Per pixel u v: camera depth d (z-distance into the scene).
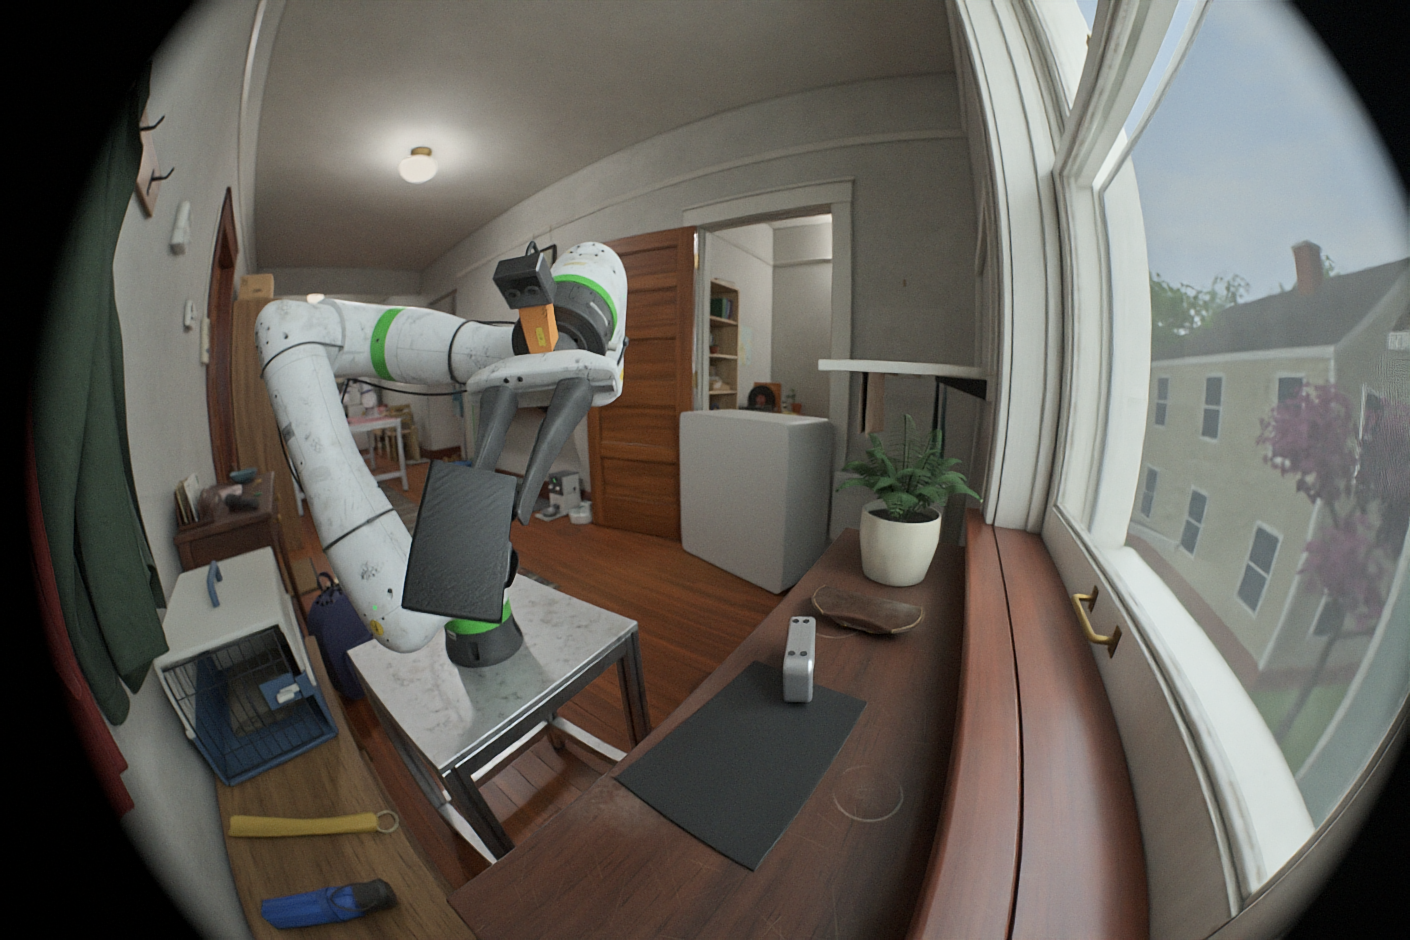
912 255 1.809
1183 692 0.162
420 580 0.192
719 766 0.330
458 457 5.396
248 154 0.751
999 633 0.408
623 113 2.042
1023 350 0.678
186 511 0.422
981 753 0.247
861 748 0.350
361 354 0.449
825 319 4.361
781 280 4.515
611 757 0.884
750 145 2.077
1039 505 0.699
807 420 2.014
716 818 0.271
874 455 0.660
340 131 1.259
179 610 0.243
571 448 3.276
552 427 0.289
